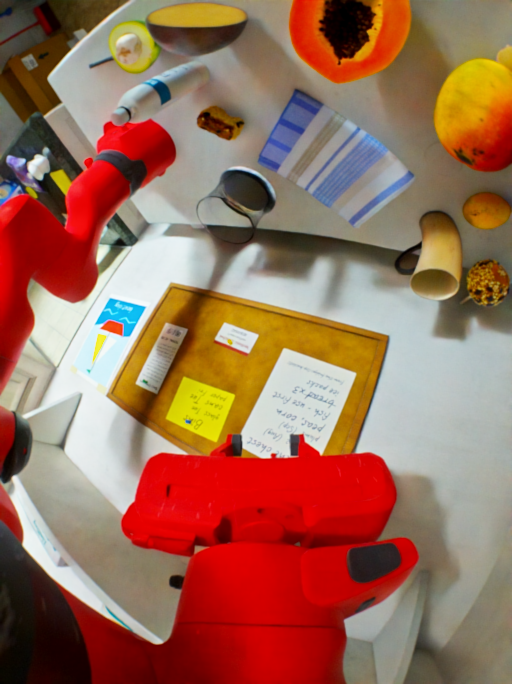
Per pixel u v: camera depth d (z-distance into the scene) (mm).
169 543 130
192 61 268
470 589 221
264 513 145
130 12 173
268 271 653
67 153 525
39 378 663
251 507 144
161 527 143
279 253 672
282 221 577
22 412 608
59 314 836
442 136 201
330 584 83
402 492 362
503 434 343
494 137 148
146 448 517
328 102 289
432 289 378
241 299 614
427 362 453
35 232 293
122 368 616
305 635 57
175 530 143
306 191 471
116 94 353
